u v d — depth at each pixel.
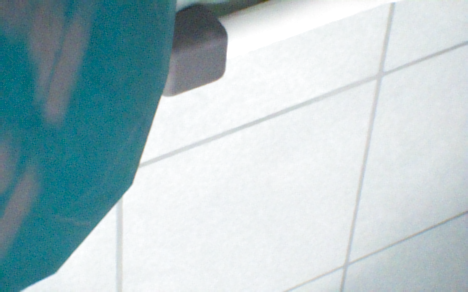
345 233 1.044
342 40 0.889
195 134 0.870
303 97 0.906
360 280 1.103
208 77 0.789
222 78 0.849
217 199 0.928
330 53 0.891
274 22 0.800
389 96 0.958
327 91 0.915
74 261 0.888
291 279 1.045
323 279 1.071
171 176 0.885
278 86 0.884
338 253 1.057
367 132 0.972
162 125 0.847
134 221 0.895
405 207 1.067
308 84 0.899
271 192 0.956
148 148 0.854
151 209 0.896
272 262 1.015
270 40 0.805
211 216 0.937
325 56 0.890
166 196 0.896
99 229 0.880
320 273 1.062
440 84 0.982
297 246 1.020
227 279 0.998
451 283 1.191
